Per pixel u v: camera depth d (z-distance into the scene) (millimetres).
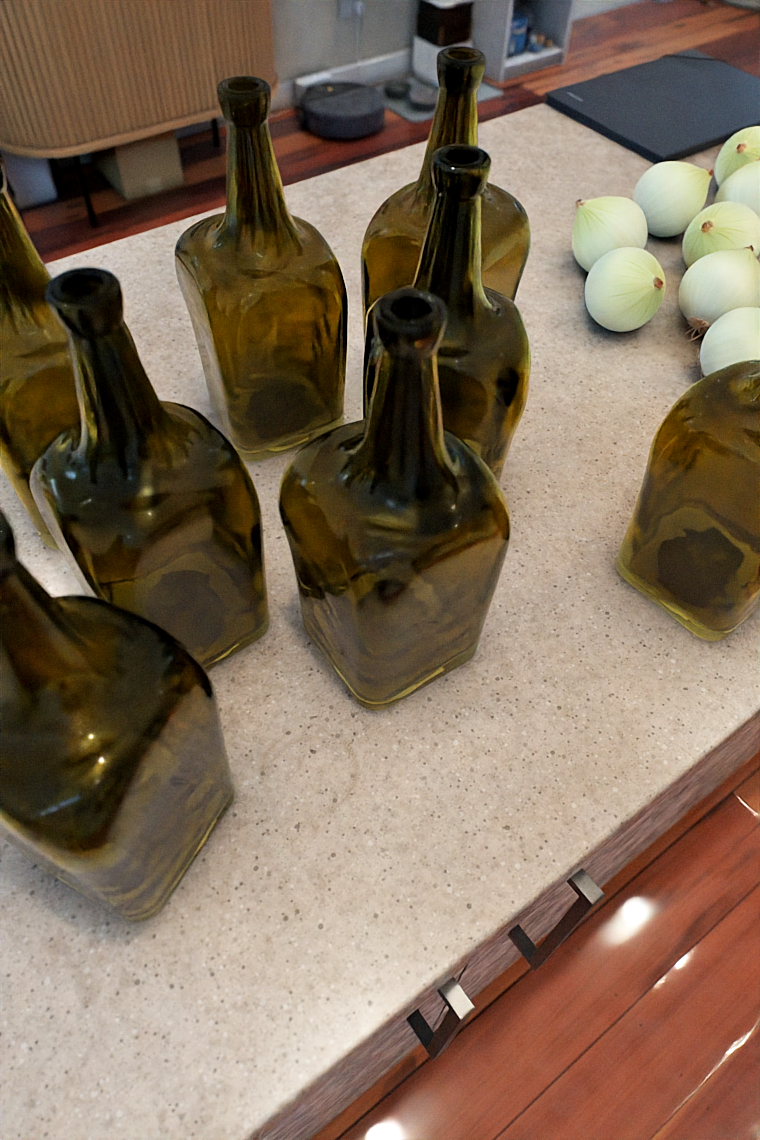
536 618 622
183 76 2449
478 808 527
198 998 455
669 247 956
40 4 2113
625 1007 1260
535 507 693
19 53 2175
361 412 762
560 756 552
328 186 1024
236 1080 431
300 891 492
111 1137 415
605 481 714
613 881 1379
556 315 866
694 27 3847
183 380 784
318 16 3043
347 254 929
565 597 635
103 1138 414
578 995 1269
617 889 1371
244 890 492
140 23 2280
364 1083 947
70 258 909
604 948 1312
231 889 492
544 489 707
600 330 852
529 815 525
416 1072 1200
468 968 763
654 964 1300
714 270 794
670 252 950
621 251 800
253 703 570
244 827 516
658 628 619
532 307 874
